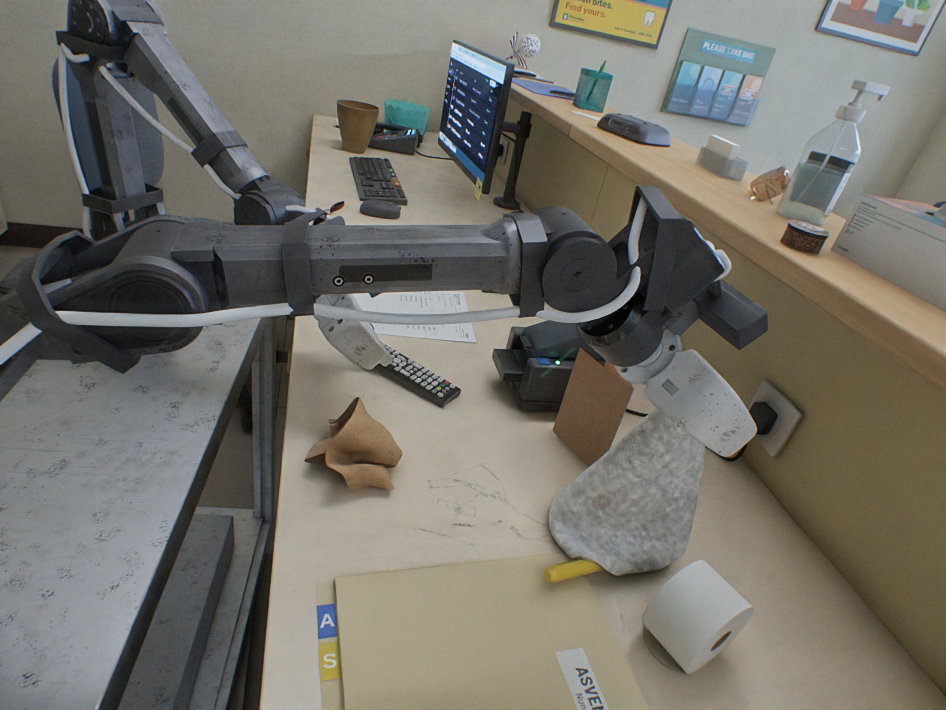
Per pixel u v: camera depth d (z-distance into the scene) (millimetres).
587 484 659
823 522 763
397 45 2413
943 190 3123
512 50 2517
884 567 680
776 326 854
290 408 804
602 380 770
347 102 2038
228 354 855
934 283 629
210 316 346
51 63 2200
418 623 556
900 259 664
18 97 2236
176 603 1042
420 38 2417
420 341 1026
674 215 410
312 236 376
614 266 404
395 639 538
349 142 2015
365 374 908
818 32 2755
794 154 3090
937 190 3154
